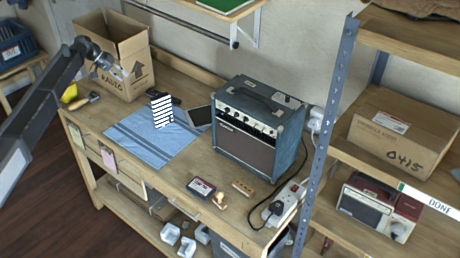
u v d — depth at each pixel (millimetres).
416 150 1005
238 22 1652
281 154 1396
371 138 1088
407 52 843
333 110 1058
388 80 1348
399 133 1020
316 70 1524
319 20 1396
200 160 1587
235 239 1444
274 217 1346
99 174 2710
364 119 1072
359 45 1347
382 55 1289
